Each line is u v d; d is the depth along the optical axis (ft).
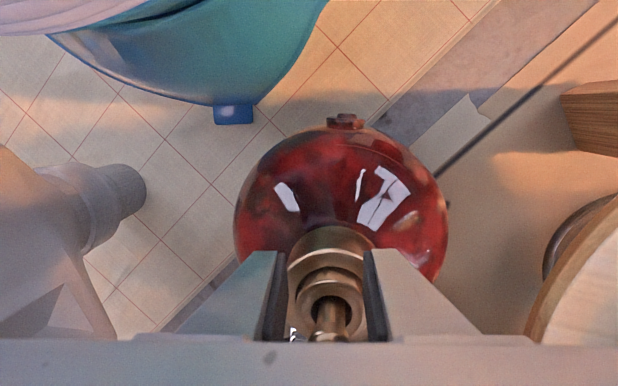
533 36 0.749
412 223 0.434
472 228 0.864
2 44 0.923
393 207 0.427
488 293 0.899
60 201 0.648
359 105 0.832
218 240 0.972
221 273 1.001
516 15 0.745
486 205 0.846
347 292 0.324
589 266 0.444
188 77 0.591
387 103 0.821
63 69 0.916
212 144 0.907
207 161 0.920
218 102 0.804
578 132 0.753
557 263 0.488
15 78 0.942
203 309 0.232
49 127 0.963
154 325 1.076
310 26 0.557
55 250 0.573
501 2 0.743
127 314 1.080
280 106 0.859
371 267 0.279
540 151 0.799
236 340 0.187
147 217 0.987
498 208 0.844
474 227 0.863
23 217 0.544
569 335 0.470
